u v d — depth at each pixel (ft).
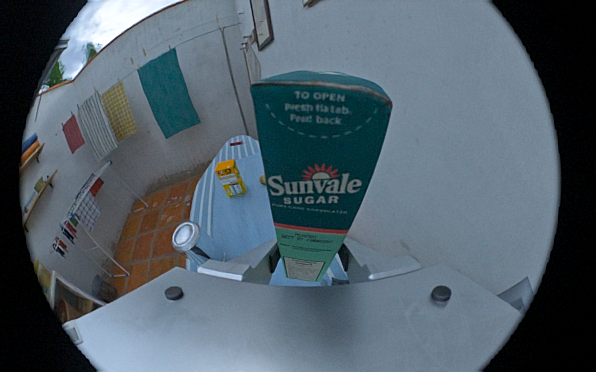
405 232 0.699
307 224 0.228
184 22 2.927
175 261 3.717
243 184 1.468
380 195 0.856
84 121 1.879
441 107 0.345
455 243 0.385
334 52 0.748
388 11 0.299
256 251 0.293
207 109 5.522
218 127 6.167
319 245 0.268
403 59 0.394
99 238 3.081
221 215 1.309
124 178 5.410
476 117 0.227
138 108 4.144
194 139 6.055
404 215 0.689
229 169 1.256
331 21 0.608
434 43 0.237
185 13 2.675
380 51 0.471
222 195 1.507
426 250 0.555
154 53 3.182
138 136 4.786
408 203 0.647
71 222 1.738
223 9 3.149
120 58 2.433
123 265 3.334
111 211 4.307
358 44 0.556
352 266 0.239
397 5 0.245
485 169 0.239
